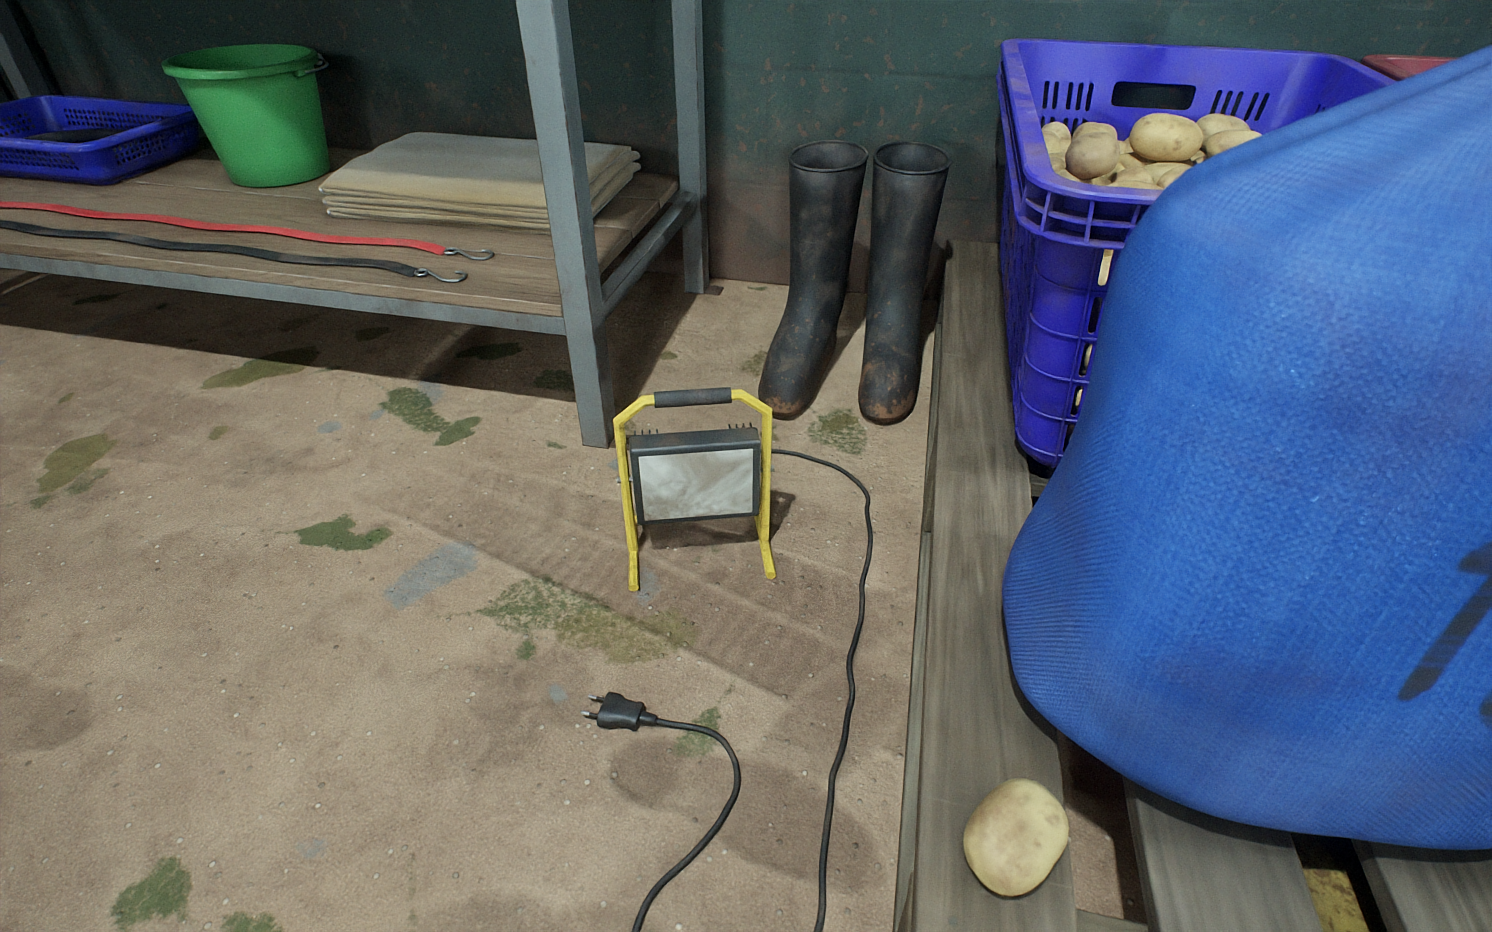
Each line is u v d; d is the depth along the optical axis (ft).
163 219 3.966
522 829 2.203
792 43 4.226
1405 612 1.274
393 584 2.948
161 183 4.449
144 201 4.213
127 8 4.949
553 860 2.135
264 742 2.414
